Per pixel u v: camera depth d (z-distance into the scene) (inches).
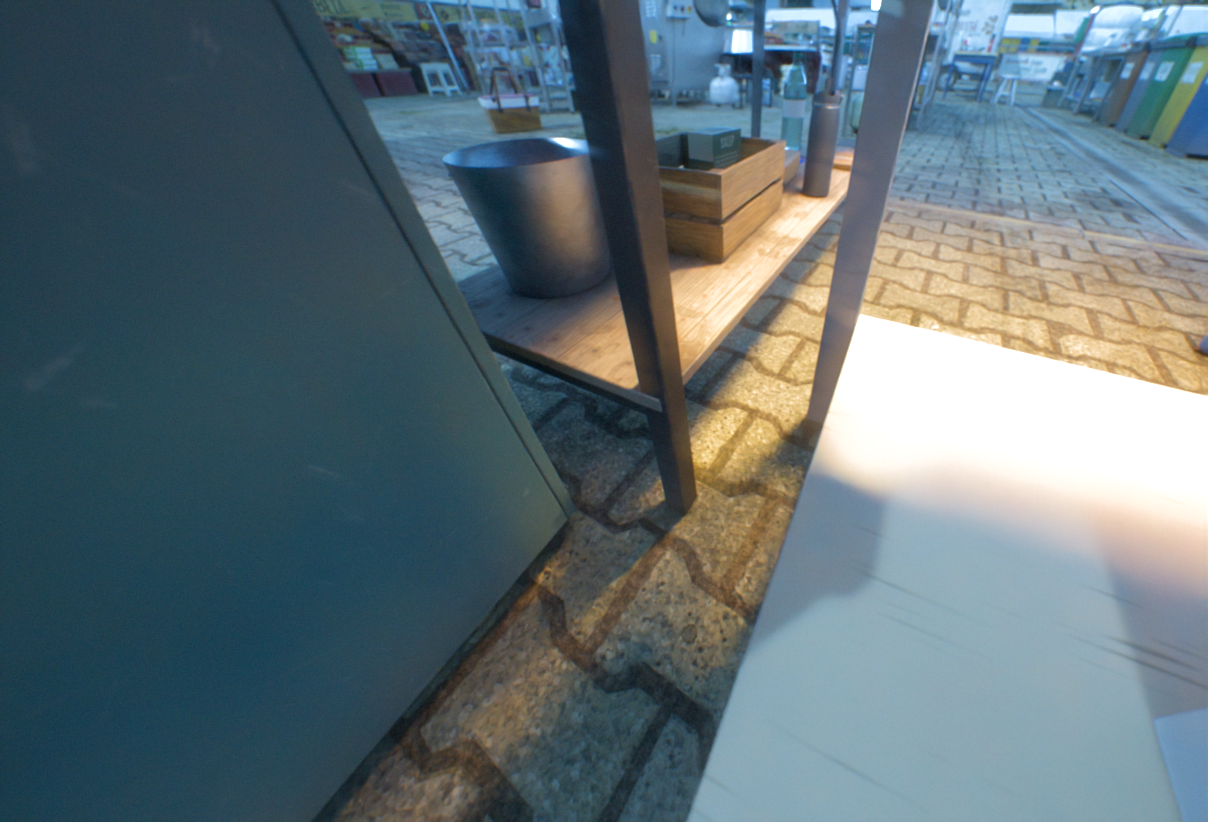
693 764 14.01
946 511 12.64
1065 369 18.65
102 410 6.08
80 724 6.67
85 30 5.09
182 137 6.08
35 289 5.29
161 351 6.48
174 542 7.21
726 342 35.13
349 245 8.49
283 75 6.88
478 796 13.24
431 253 10.12
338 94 7.62
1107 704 8.73
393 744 14.16
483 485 13.80
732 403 29.24
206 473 7.38
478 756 14.04
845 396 16.89
